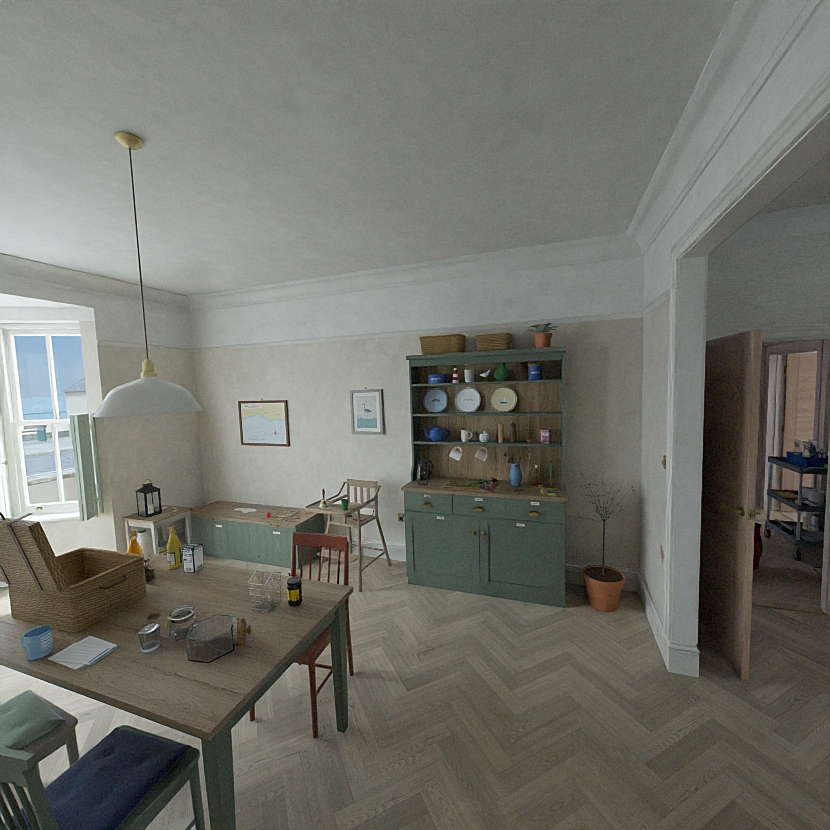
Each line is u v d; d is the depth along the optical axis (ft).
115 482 12.705
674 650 7.688
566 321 10.729
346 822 5.245
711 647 8.406
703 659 8.057
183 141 5.637
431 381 11.453
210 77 4.504
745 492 7.247
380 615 9.960
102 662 4.957
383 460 13.013
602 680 7.579
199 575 7.227
